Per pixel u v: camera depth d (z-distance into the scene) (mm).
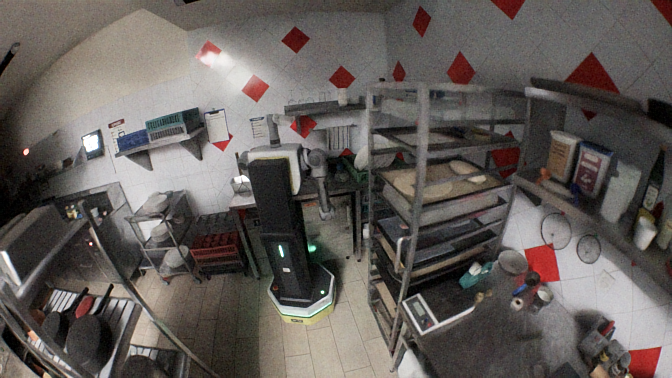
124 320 491
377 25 1963
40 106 1047
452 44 1187
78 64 1181
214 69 1789
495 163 1080
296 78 2019
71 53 1069
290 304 1517
